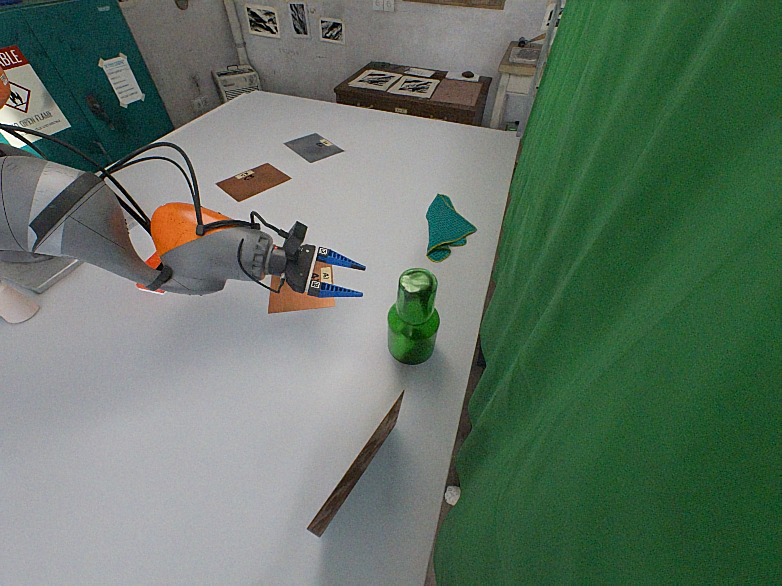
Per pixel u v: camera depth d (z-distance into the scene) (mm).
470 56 2568
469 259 880
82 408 600
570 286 224
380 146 1295
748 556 69
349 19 2676
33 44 1484
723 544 75
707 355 86
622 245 176
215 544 476
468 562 286
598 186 251
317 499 515
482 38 2465
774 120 107
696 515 81
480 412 544
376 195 1070
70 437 567
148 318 733
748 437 71
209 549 472
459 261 874
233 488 522
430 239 902
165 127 2151
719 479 76
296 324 731
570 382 202
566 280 234
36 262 816
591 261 202
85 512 497
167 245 564
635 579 100
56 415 590
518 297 514
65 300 761
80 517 493
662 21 198
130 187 1071
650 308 133
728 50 123
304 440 571
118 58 1802
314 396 623
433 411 609
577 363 210
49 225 452
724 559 74
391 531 490
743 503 71
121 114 1891
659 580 91
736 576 72
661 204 152
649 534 95
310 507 507
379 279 826
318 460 551
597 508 119
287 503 510
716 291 93
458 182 1132
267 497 515
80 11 1603
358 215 998
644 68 208
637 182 167
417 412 608
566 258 294
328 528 491
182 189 1069
